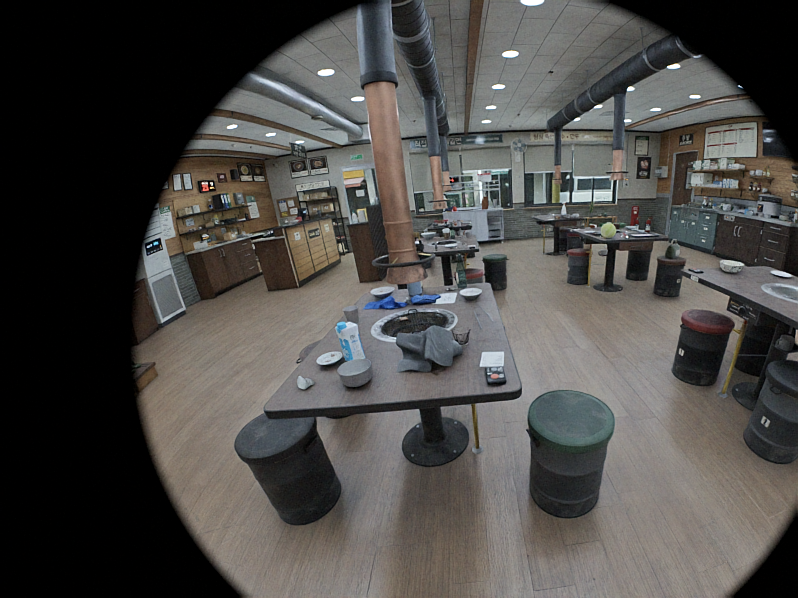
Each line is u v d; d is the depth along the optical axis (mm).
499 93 4350
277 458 1090
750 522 1106
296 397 926
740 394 1857
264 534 1208
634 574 1015
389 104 1010
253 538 1184
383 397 905
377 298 1807
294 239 5062
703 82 3411
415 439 1719
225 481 1469
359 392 936
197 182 4910
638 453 1540
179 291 4252
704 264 5011
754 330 1966
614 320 3082
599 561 1077
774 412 1310
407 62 2245
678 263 3416
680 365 2059
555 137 5358
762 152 4485
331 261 6536
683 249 6220
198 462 1582
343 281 5314
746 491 1247
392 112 1028
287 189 7484
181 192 4503
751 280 1745
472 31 2275
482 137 7363
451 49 2756
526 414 1882
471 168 7636
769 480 1270
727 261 1980
